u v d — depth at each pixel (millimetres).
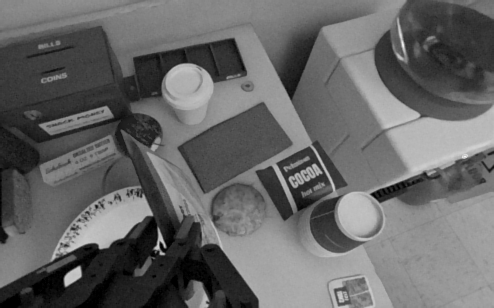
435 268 1295
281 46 813
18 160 461
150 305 124
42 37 480
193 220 220
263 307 427
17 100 431
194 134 537
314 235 406
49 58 463
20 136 525
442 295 1252
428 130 493
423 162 469
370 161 556
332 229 358
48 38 480
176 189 253
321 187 496
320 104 677
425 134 490
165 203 228
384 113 504
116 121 543
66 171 468
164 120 547
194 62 598
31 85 442
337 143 656
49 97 434
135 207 430
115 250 174
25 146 472
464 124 500
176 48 617
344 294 433
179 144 528
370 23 590
